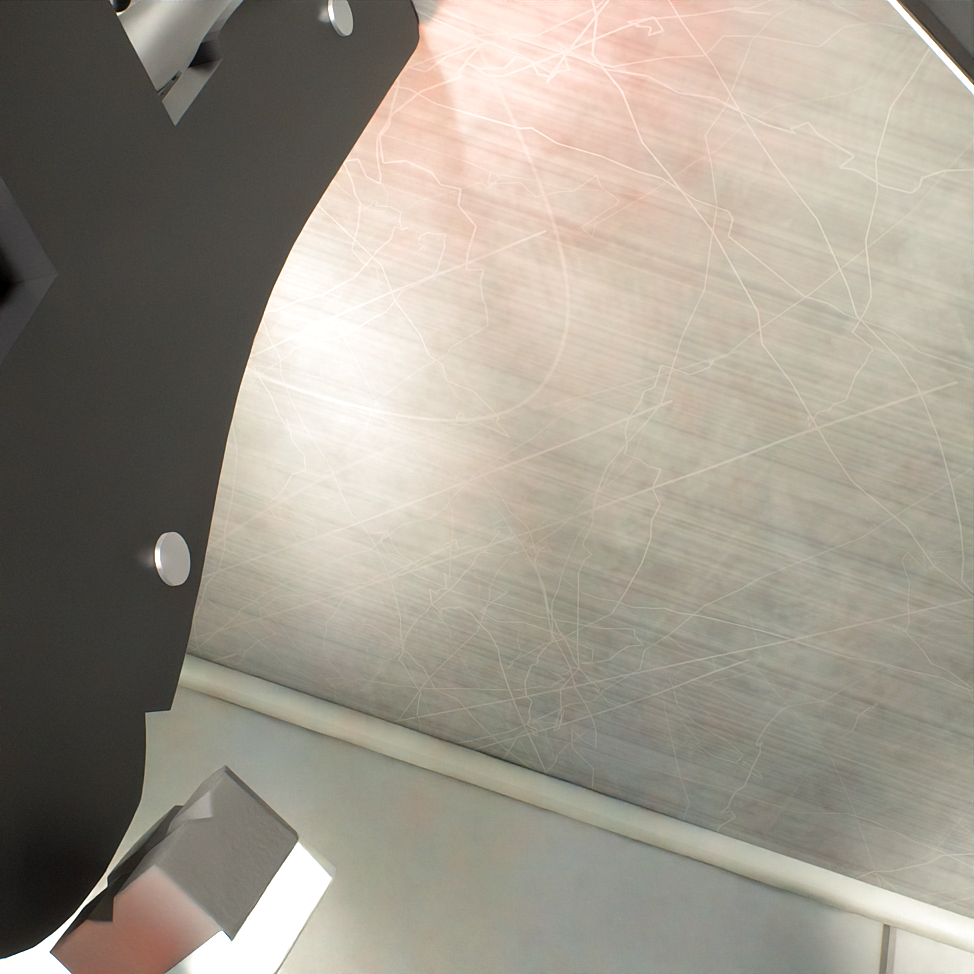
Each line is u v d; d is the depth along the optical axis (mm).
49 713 171
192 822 162
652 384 303
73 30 189
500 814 376
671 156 274
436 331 307
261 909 162
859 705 341
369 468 331
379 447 327
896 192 269
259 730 377
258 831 167
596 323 298
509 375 309
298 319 312
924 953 375
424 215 292
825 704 343
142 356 193
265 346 318
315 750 377
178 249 202
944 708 337
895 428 298
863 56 257
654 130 272
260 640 369
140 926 161
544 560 336
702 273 287
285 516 344
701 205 279
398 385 316
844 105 262
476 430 319
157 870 157
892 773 351
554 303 297
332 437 328
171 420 196
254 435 332
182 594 194
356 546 345
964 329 282
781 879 374
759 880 376
